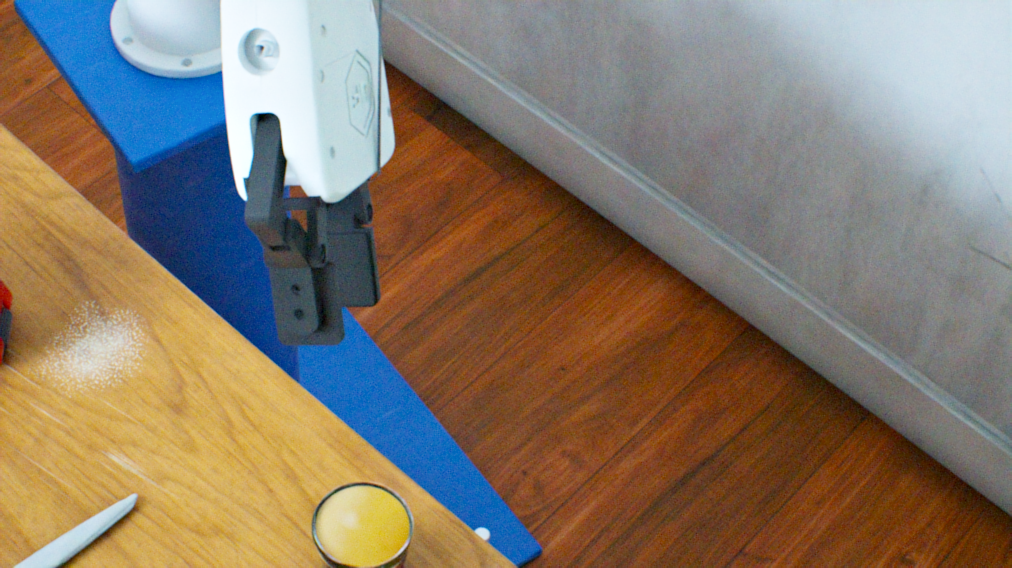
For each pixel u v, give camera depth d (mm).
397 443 1980
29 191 1033
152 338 972
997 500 1984
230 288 1499
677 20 1915
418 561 897
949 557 1945
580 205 2237
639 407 2050
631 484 1983
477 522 1923
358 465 930
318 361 2043
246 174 757
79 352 963
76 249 1008
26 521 893
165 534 895
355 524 841
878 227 1879
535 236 2200
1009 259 1757
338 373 2034
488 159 2276
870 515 1975
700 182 2060
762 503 1977
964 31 1618
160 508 905
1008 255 1755
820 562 1933
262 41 743
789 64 1827
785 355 2111
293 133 745
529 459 1995
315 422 946
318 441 938
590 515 1954
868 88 1762
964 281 1828
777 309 2079
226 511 907
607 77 2067
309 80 739
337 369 2037
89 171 2220
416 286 2139
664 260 2190
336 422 946
